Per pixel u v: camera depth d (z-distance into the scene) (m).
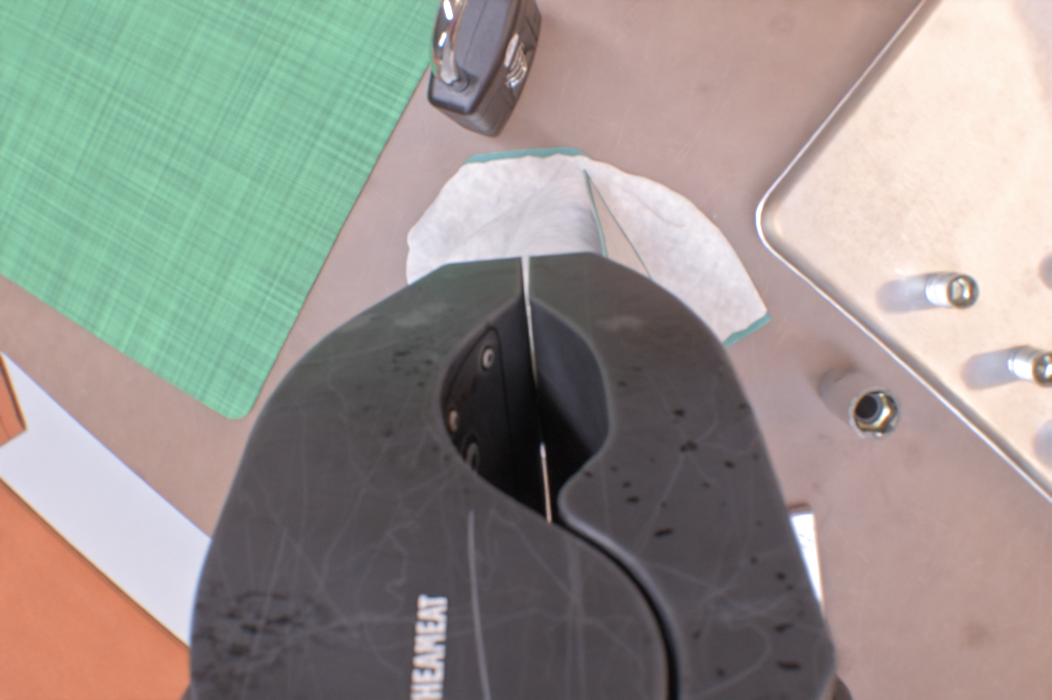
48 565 0.592
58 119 0.449
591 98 0.417
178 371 0.456
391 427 0.110
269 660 0.081
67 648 0.599
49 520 0.592
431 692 0.077
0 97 0.452
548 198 0.364
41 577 0.594
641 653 0.079
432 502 0.098
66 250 0.457
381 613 0.085
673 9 0.407
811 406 0.421
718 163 0.413
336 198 0.435
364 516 0.097
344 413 0.113
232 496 0.102
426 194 0.432
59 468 0.586
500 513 0.095
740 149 0.411
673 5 0.407
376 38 0.423
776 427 0.425
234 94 0.435
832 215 0.407
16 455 0.589
